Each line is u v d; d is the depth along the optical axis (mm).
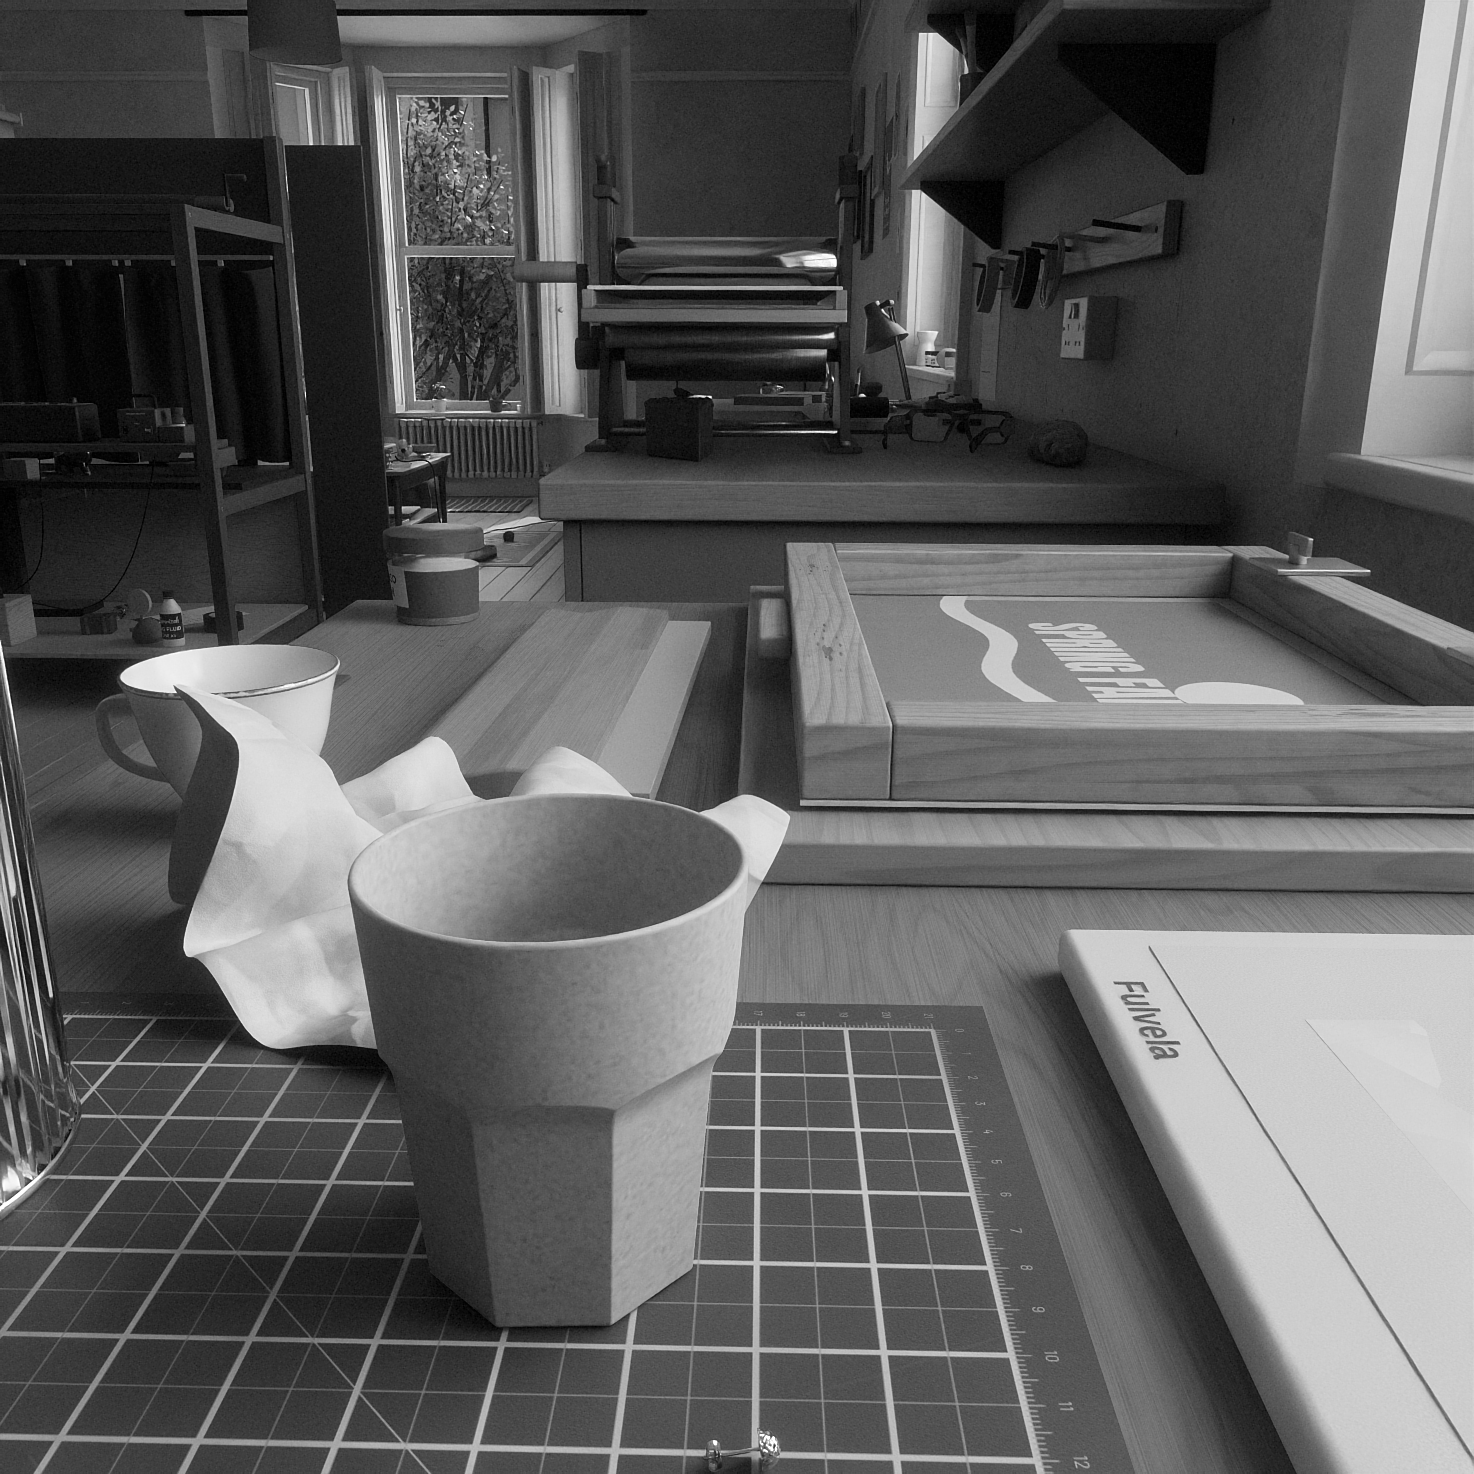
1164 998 372
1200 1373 258
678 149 7456
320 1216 298
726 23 7261
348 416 4268
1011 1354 259
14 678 4105
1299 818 506
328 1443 237
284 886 398
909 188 2748
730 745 654
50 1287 276
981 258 2895
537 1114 243
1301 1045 346
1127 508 1286
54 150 4053
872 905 470
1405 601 974
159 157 4052
